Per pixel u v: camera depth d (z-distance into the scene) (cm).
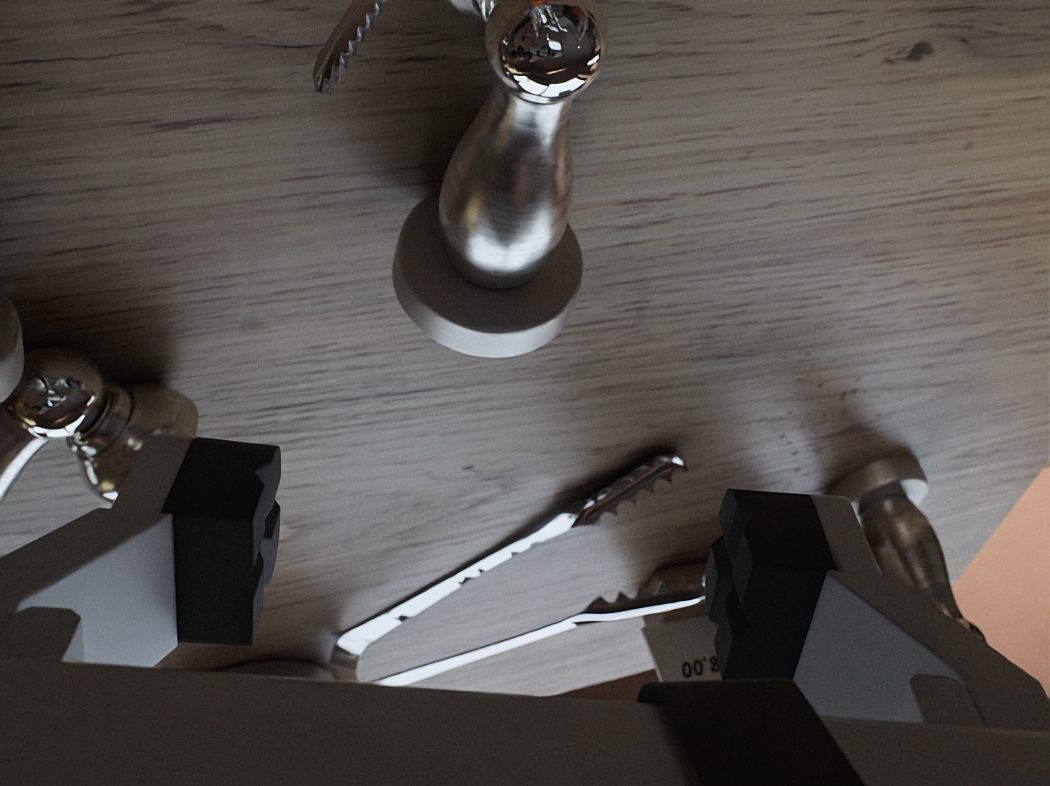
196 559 12.6
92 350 32.8
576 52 23.5
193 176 29.1
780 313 42.0
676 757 9.0
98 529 11.8
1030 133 38.1
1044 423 56.6
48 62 25.4
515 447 43.6
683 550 55.4
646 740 9.2
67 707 8.6
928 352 47.6
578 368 40.8
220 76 27.0
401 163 30.8
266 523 13.9
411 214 30.7
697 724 9.3
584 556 52.7
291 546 44.3
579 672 63.8
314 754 8.6
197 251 31.1
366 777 8.5
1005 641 124.8
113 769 8.2
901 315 44.6
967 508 62.3
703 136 33.5
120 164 28.1
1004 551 131.5
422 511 45.2
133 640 12.3
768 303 41.2
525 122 25.3
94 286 30.9
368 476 42.1
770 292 40.7
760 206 36.8
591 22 23.6
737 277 39.4
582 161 32.8
